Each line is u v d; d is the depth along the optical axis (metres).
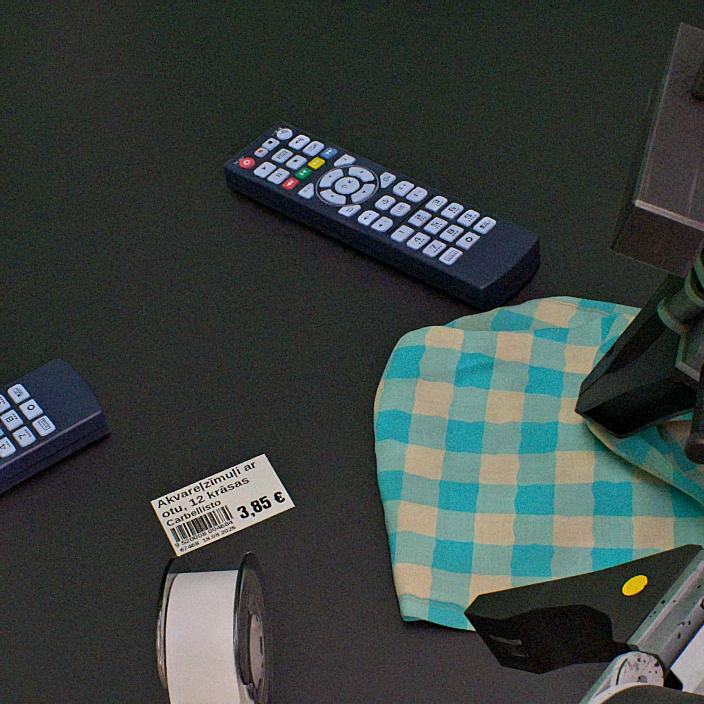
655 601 0.489
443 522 0.728
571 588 0.521
